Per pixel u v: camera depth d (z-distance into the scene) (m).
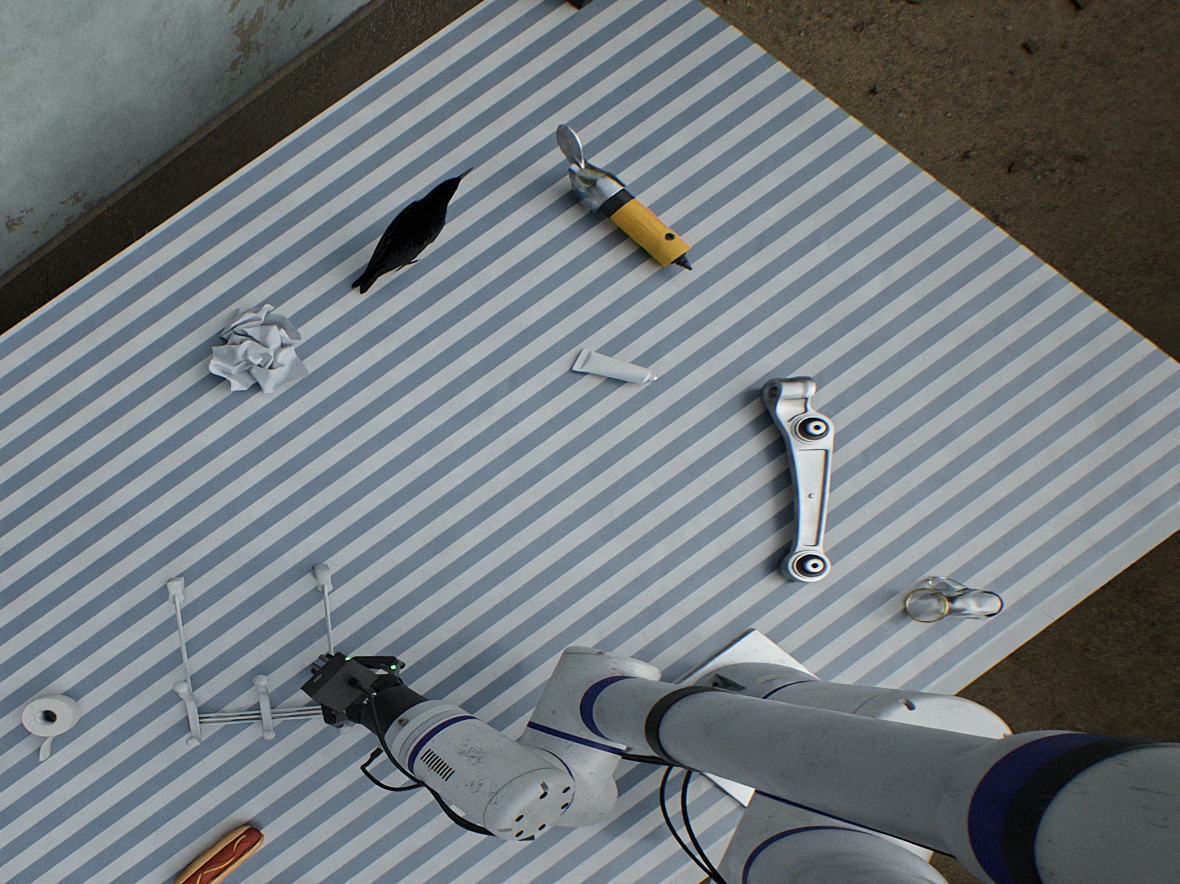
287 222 1.081
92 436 1.066
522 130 1.086
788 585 1.055
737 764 0.560
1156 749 0.343
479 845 1.039
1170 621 1.776
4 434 1.067
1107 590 1.781
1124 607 1.778
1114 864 0.317
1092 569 1.055
